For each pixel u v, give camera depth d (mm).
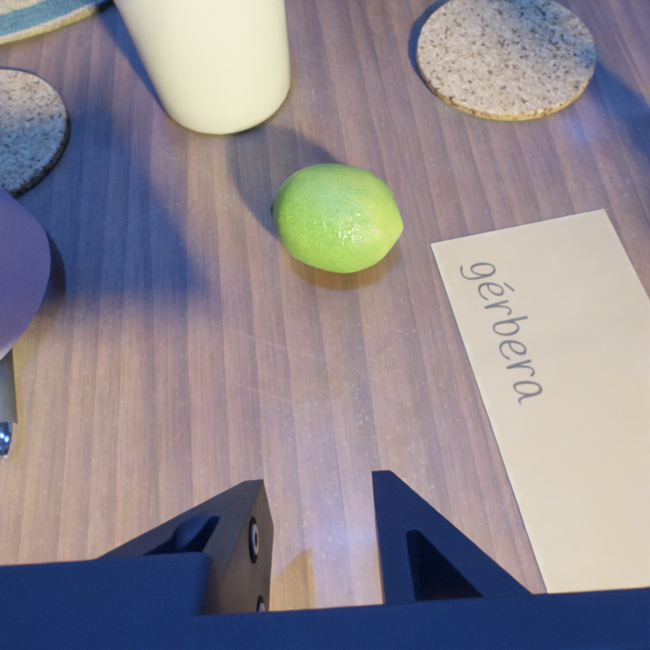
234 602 87
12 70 348
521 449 239
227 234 291
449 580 103
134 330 272
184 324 272
